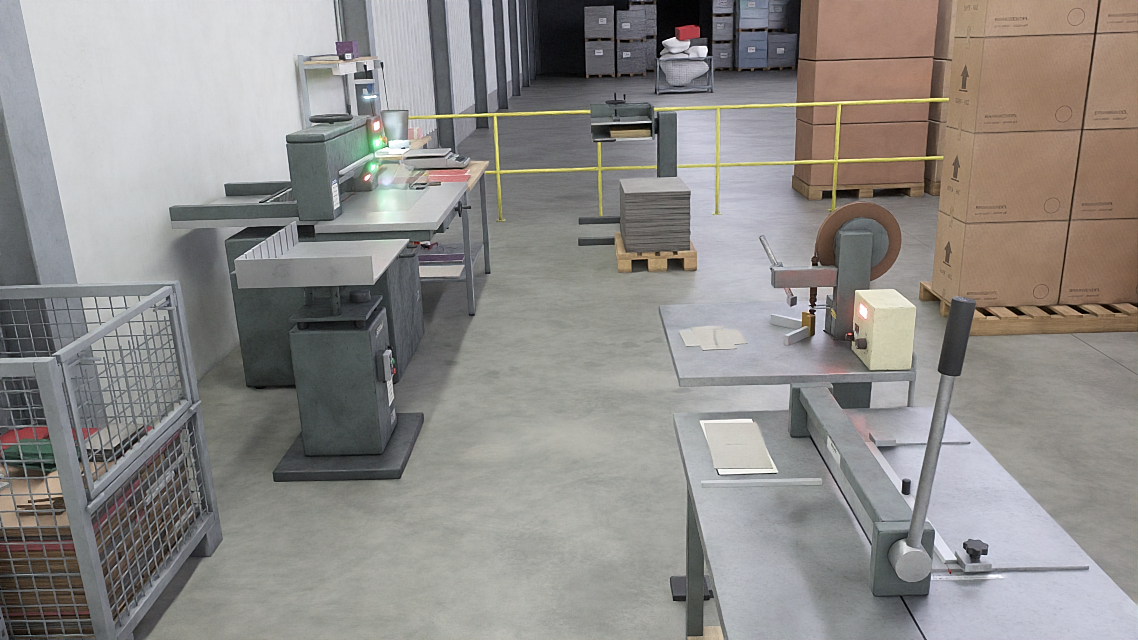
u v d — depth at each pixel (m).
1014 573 1.495
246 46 5.839
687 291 6.378
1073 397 4.375
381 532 3.394
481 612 2.901
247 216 4.564
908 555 1.378
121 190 4.216
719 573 1.524
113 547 2.717
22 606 2.562
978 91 5.041
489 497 3.623
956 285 5.416
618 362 5.054
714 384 2.200
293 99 6.757
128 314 2.731
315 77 7.330
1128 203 5.212
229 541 3.369
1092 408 4.245
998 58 4.983
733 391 4.594
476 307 6.178
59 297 3.062
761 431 2.054
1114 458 3.760
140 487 2.802
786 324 2.532
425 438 4.179
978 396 4.426
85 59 3.941
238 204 4.573
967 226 5.267
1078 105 5.052
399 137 7.480
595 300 6.242
